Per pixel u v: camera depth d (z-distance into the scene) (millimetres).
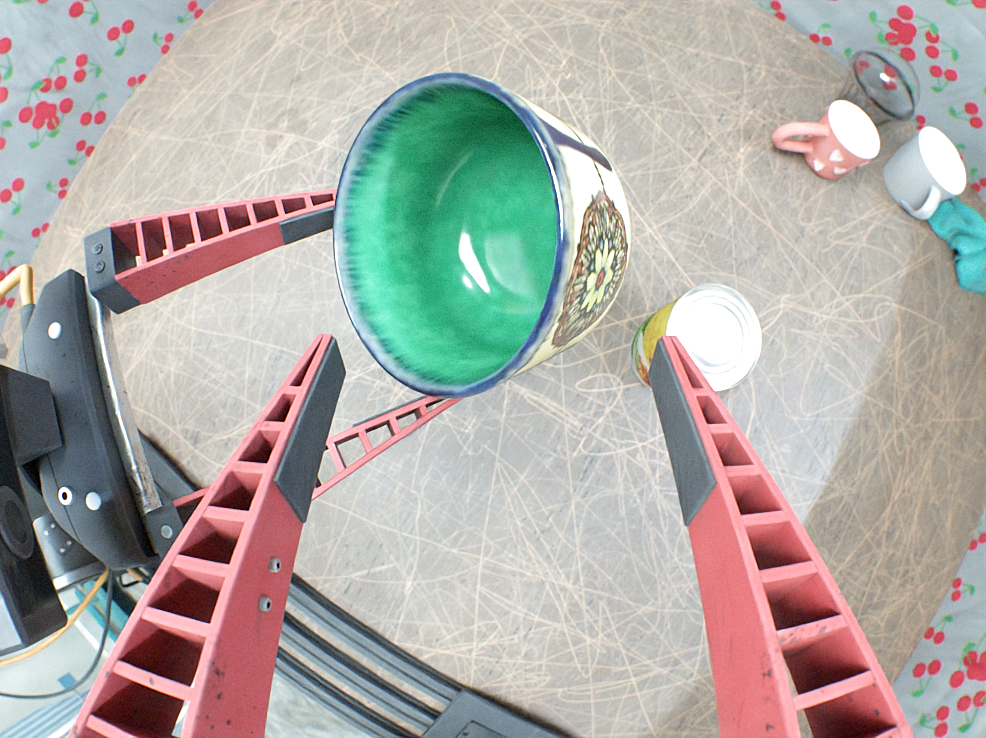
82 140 427
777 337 398
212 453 407
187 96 452
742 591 62
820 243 405
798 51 430
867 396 388
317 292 418
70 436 107
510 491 394
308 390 95
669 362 102
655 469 391
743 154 417
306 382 96
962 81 302
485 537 391
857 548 373
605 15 440
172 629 55
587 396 400
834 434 386
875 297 397
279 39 454
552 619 381
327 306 416
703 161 418
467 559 390
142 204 439
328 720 1039
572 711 370
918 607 358
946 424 379
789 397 392
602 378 401
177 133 447
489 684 376
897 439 382
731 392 395
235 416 409
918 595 360
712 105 424
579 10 441
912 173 354
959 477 372
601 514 389
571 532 389
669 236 411
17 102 300
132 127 453
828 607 56
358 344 411
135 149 449
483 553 390
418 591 388
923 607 358
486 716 348
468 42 441
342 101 438
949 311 392
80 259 437
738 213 411
